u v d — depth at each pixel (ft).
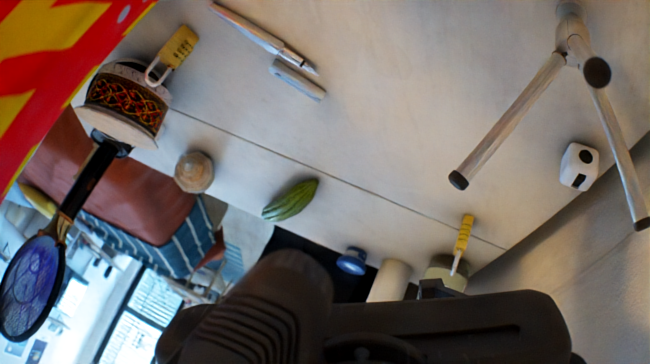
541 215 1.581
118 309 20.303
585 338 1.137
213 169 2.360
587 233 1.424
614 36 0.867
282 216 2.254
